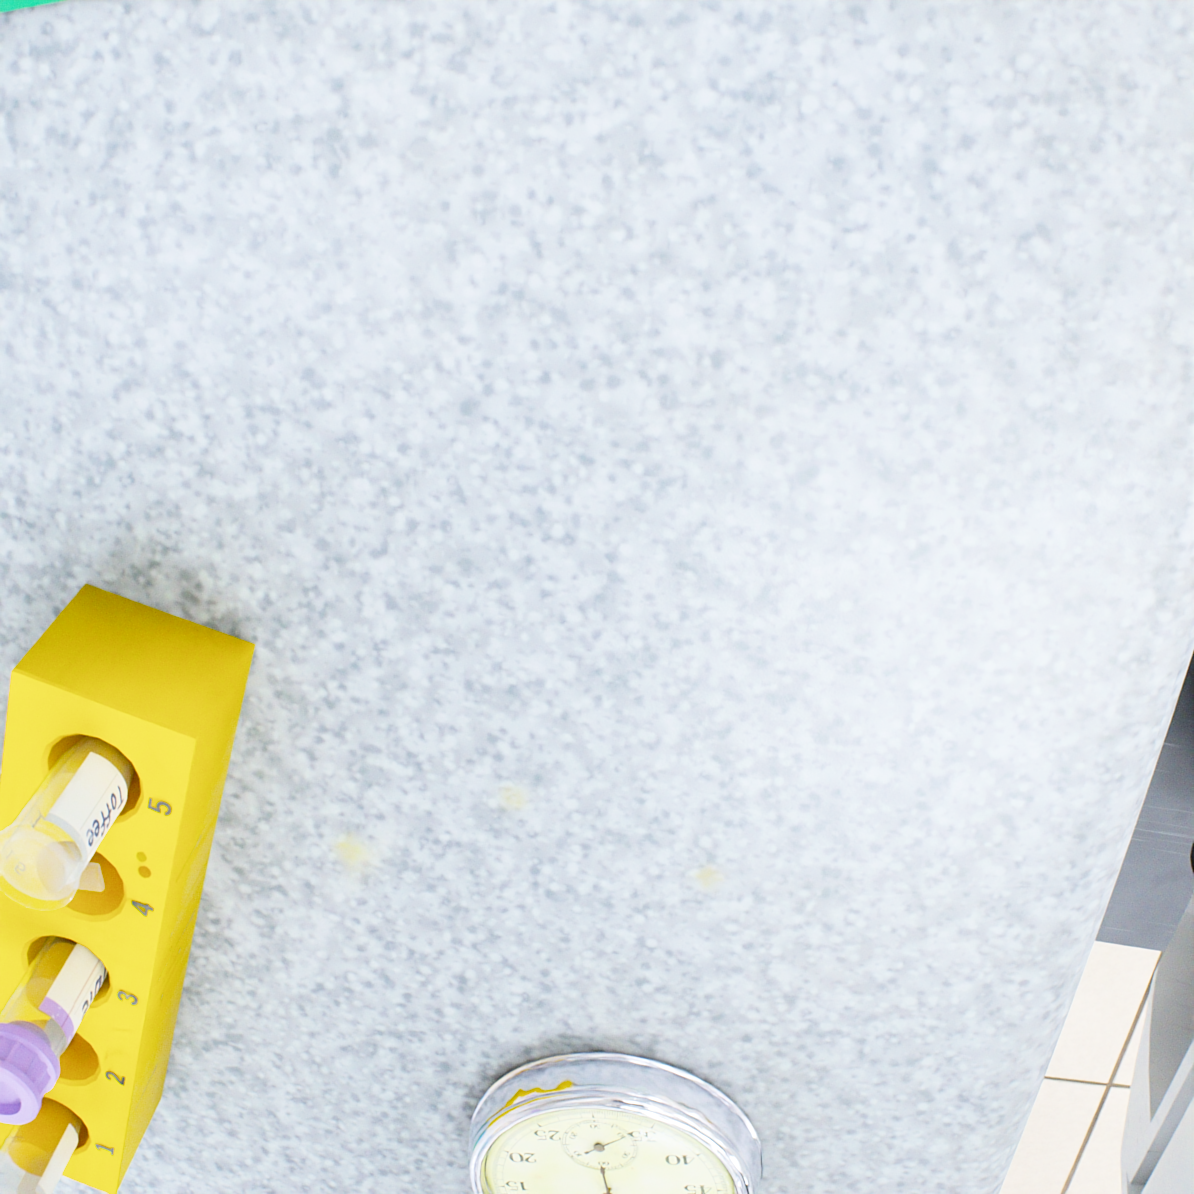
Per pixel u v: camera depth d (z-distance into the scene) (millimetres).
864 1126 251
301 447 202
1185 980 845
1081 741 208
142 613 216
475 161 179
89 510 211
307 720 224
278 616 216
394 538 207
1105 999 1395
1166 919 1128
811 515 196
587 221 181
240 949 250
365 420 198
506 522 203
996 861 220
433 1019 252
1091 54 163
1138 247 173
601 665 212
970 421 187
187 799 206
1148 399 182
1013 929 226
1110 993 1390
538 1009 247
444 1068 258
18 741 203
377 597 212
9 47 179
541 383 192
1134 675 201
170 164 184
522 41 171
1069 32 162
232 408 200
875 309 182
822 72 168
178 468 206
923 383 185
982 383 184
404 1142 269
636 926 235
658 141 175
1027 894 222
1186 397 181
